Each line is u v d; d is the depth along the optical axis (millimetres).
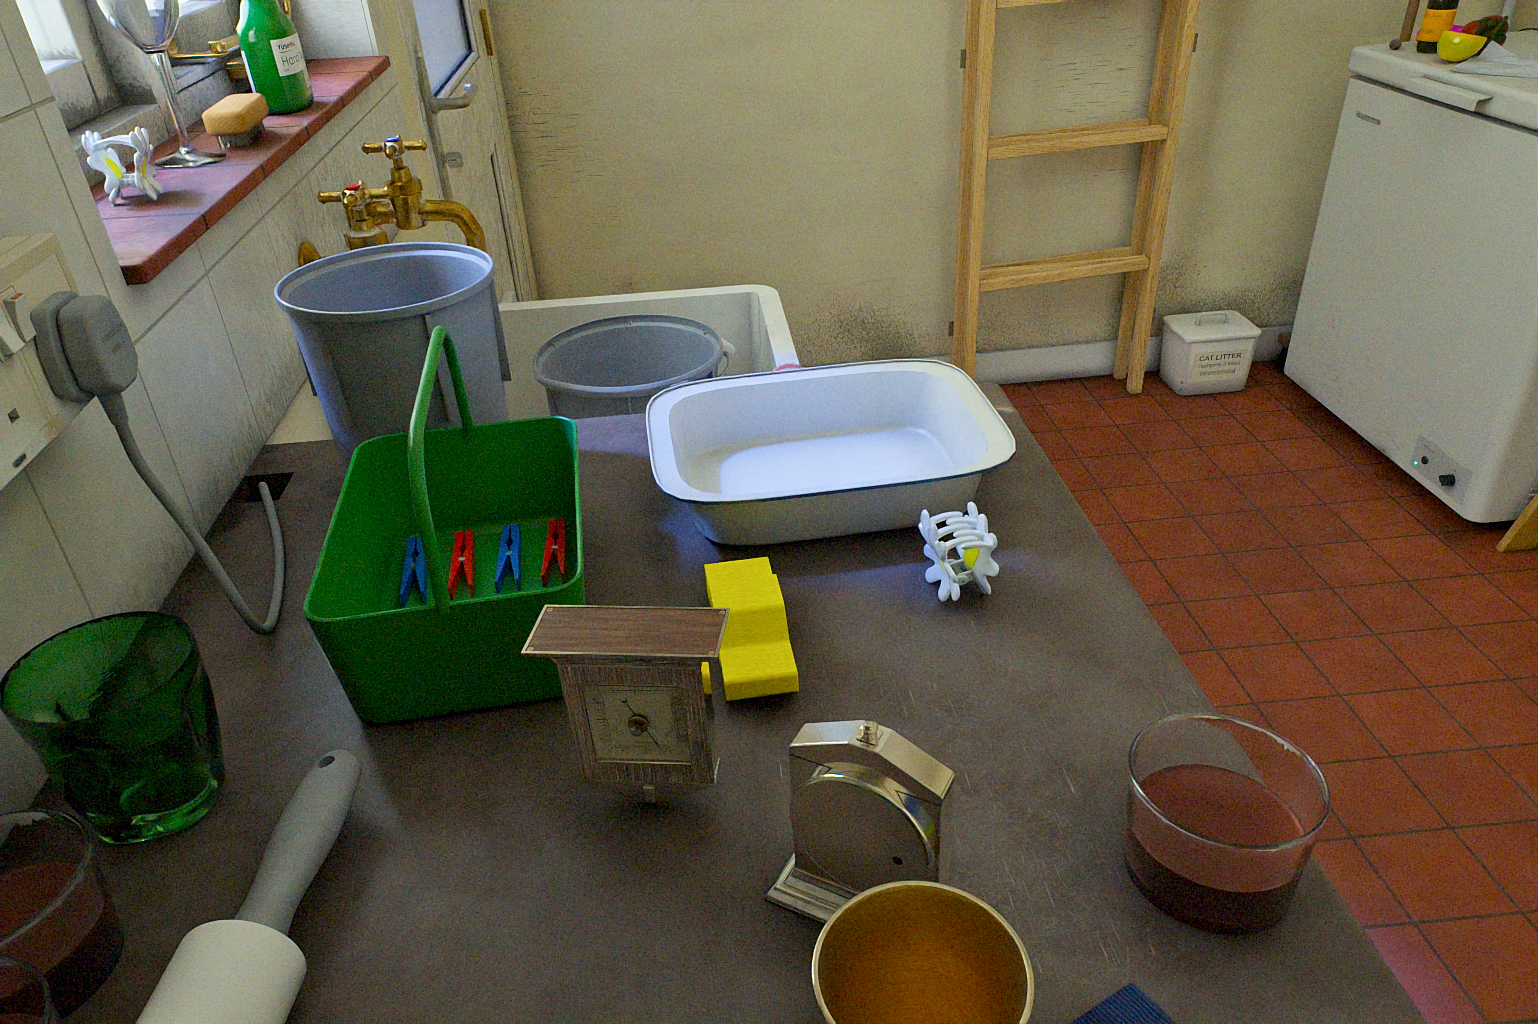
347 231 1248
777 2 2555
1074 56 2684
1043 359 3080
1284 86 2775
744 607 652
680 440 870
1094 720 615
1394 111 2454
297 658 696
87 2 1015
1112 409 2944
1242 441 2761
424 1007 483
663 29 2559
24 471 619
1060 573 736
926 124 2730
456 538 783
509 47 2547
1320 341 2802
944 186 2814
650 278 2859
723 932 507
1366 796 1761
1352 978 476
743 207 2788
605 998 482
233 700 665
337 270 841
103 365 590
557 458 794
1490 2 2726
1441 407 2382
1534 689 1956
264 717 650
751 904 520
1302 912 504
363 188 1073
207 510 834
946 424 877
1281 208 2939
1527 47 2437
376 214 1269
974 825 554
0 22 643
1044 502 814
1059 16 2634
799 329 2974
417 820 575
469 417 767
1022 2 2420
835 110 2690
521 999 483
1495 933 1546
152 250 770
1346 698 1954
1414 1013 463
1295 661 2043
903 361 913
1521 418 2202
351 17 1440
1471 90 2215
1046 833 548
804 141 2720
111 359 597
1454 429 2348
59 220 678
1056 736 606
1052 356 3078
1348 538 2376
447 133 1897
